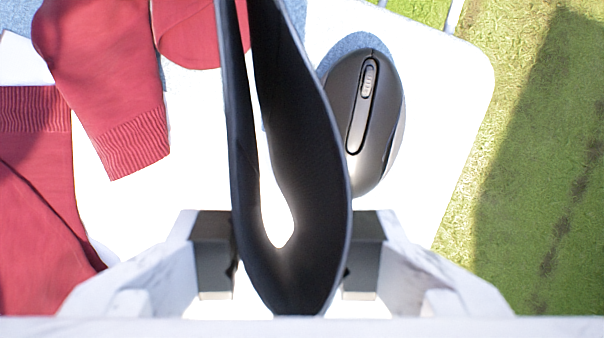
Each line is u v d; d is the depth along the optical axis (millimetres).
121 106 237
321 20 250
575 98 1118
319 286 92
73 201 252
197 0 244
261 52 138
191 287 90
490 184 1130
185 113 250
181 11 240
